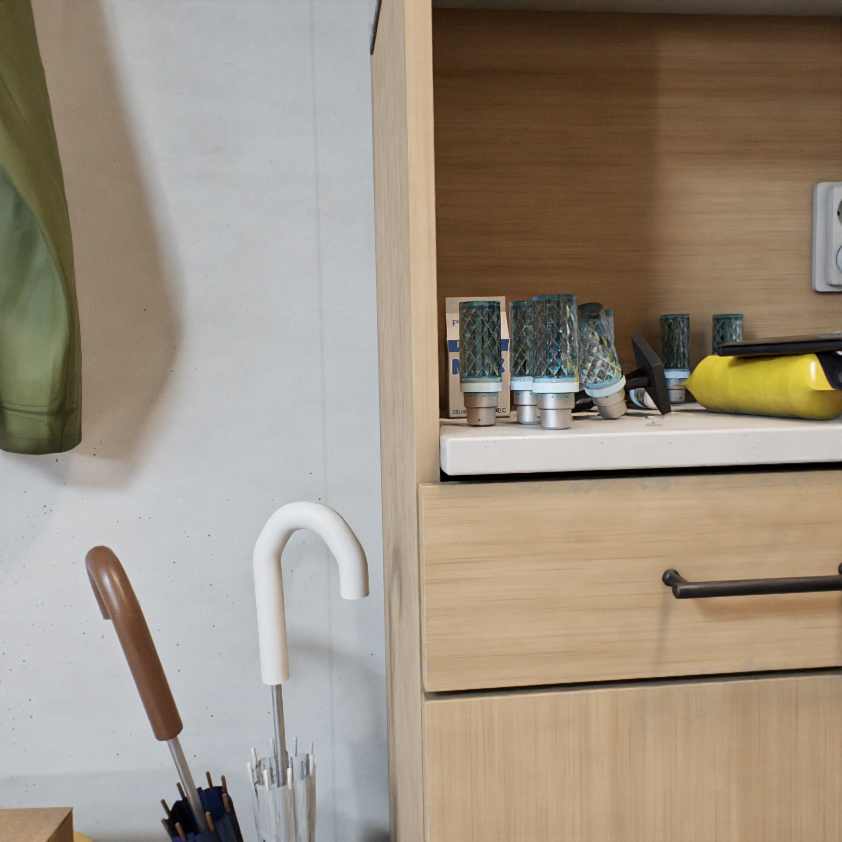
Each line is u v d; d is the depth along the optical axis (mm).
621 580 560
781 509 570
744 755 580
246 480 883
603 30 884
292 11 856
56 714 877
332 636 905
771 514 570
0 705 869
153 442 869
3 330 764
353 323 885
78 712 879
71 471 861
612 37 885
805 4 879
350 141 871
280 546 667
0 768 874
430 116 544
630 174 898
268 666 680
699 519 564
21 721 873
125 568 874
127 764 889
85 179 843
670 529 562
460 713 554
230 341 871
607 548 558
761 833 585
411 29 539
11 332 764
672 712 571
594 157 892
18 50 730
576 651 560
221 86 853
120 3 836
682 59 896
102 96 840
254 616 894
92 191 845
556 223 892
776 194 918
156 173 851
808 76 913
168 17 842
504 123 878
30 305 767
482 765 558
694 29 895
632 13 886
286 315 876
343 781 918
